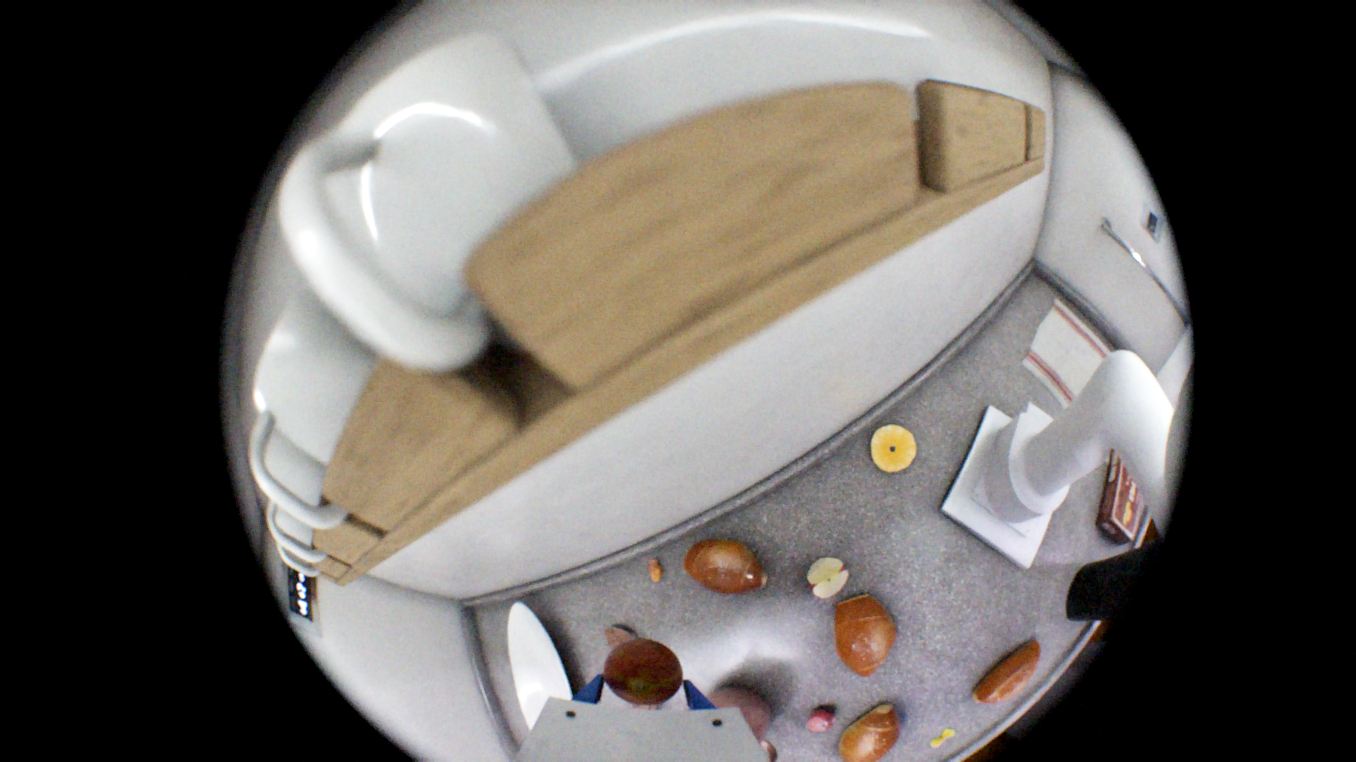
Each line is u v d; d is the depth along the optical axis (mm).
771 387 248
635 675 132
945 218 61
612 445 217
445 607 348
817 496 383
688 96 86
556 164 51
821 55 79
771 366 228
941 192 57
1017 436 228
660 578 381
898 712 137
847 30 66
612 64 66
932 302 275
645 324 51
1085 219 178
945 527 280
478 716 165
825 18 61
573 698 101
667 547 410
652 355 56
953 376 393
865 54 79
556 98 68
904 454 358
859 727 132
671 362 59
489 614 395
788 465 395
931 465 338
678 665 153
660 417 217
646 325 51
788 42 73
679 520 387
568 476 222
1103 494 127
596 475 236
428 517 59
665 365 59
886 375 343
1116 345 190
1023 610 138
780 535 368
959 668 141
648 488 285
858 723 141
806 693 211
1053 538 169
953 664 151
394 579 247
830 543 337
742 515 405
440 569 265
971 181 54
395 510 51
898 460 357
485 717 176
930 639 195
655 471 267
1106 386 77
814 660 242
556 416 57
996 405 331
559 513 258
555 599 396
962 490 285
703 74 80
